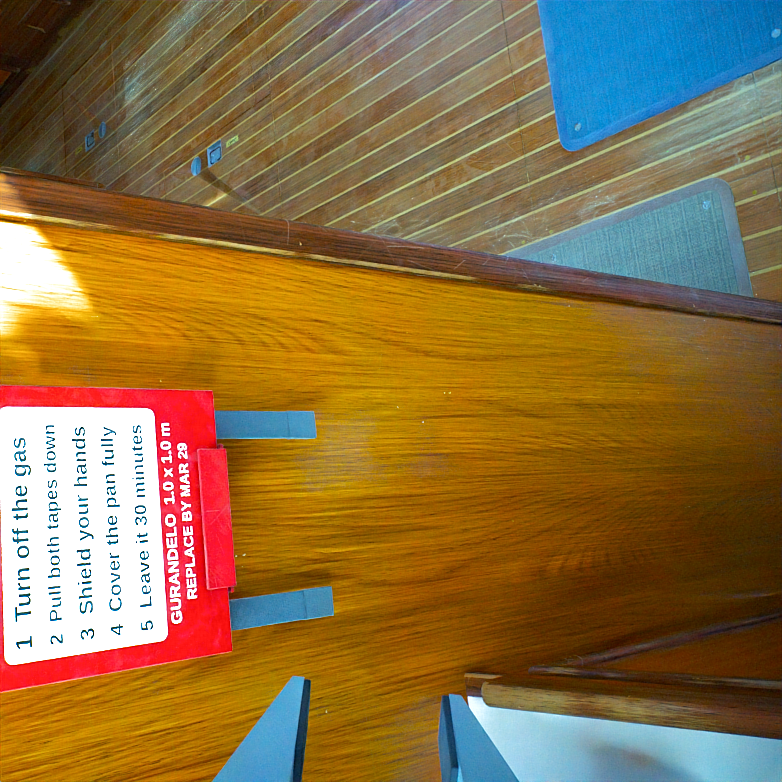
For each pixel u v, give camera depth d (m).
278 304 0.834
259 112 2.744
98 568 0.625
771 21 1.556
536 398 1.025
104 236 0.742
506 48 2.009
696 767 0.689
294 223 0.855
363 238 0.903
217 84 2.937
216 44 2.953
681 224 1.664
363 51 2.384
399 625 0.837
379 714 0.802
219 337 0.788
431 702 0.839
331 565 0.806
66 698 0.644
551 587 0.971
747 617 1.094
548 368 1.050
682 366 1.222
